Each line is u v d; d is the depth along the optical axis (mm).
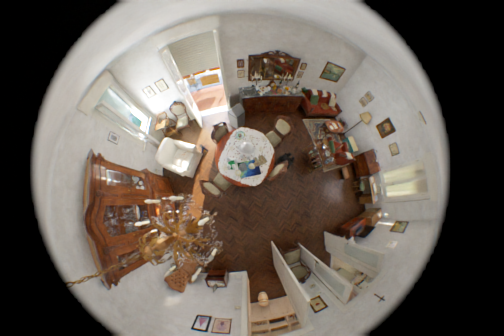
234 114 2609
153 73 1412
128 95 1490
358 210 2458
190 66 1735
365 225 1719
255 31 1044
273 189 2835
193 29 794
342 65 1454
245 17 720
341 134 3159
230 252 2455
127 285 562
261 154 2254
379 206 1763
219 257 2418
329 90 2650
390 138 1212
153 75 1461
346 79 1925
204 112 3553
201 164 3073
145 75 1347
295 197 2753
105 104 637
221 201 2809
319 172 2886
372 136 1903
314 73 2056
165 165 2478
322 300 643
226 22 804
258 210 2720
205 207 2780
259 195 2813
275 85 2406
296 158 3017
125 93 1385
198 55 1511
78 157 488
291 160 2478
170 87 2003
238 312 881
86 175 601
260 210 2718
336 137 3163
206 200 2825
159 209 2018
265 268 2281
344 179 2780
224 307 1017
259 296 1840
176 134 3382
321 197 2703
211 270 2108
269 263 2319
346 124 2904
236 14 646
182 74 1877
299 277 1427
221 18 702
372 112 1606
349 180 2758
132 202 1355
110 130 1177
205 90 3904
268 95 2521
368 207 2279
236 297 1302
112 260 513
